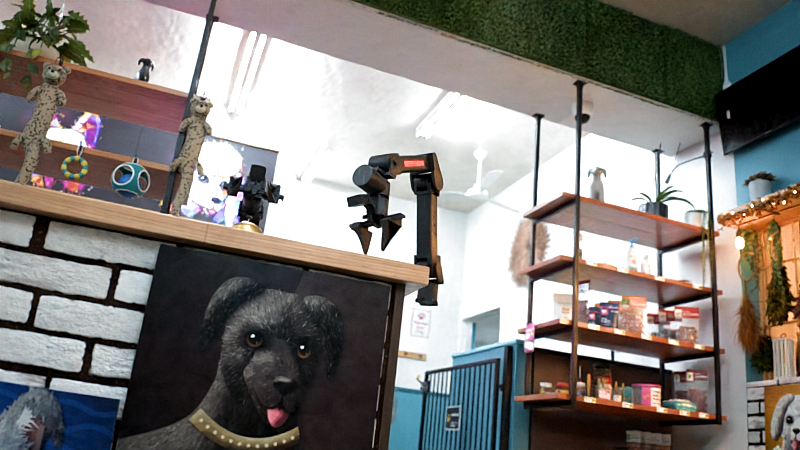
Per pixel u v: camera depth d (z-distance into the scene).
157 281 1.376
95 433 1.258
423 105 5.754
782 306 3.658
